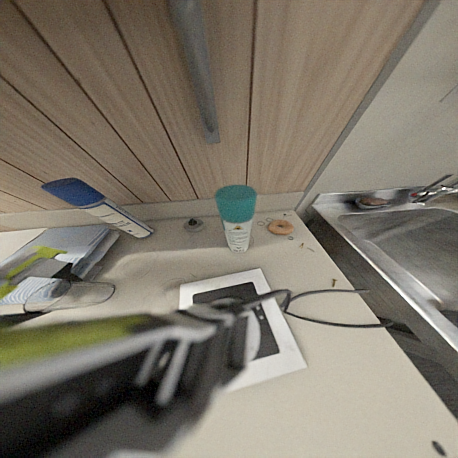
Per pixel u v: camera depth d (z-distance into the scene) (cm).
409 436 14.5
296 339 21.1
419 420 15.2
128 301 26.8
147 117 21.4
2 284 14.8
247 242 28.9
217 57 16.4
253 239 37.8
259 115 22.2
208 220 45.5
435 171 37.2
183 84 18.3
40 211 39.2
